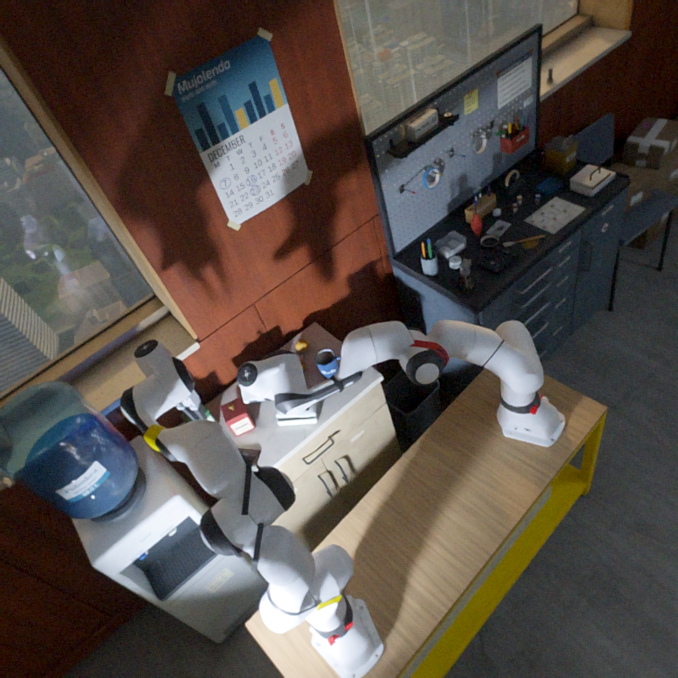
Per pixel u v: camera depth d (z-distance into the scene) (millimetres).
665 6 2750
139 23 1336
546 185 2365
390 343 1507
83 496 1464
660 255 2946
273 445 1863
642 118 3170
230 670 2190
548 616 2051
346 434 2013
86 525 1663
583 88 2649
